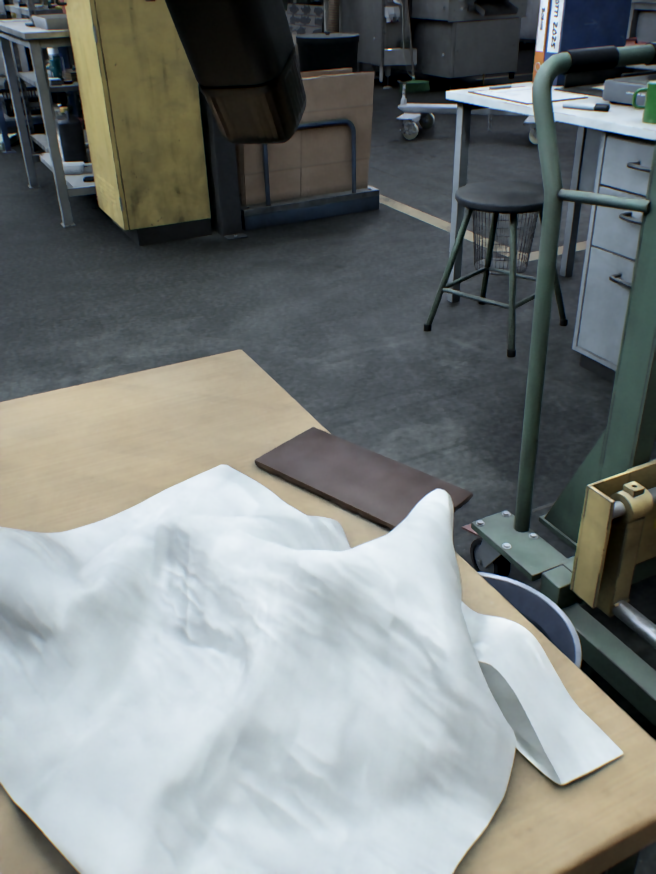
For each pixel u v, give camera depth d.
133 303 3.187
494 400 2.413
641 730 0.425
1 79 6.833
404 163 5.251
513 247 2.590
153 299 3.220
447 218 4.117
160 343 2.842
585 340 2.507
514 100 2.526
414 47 8.182
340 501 0.601
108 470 0.658
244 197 4.026
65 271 3.544
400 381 2.538
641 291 1.275
